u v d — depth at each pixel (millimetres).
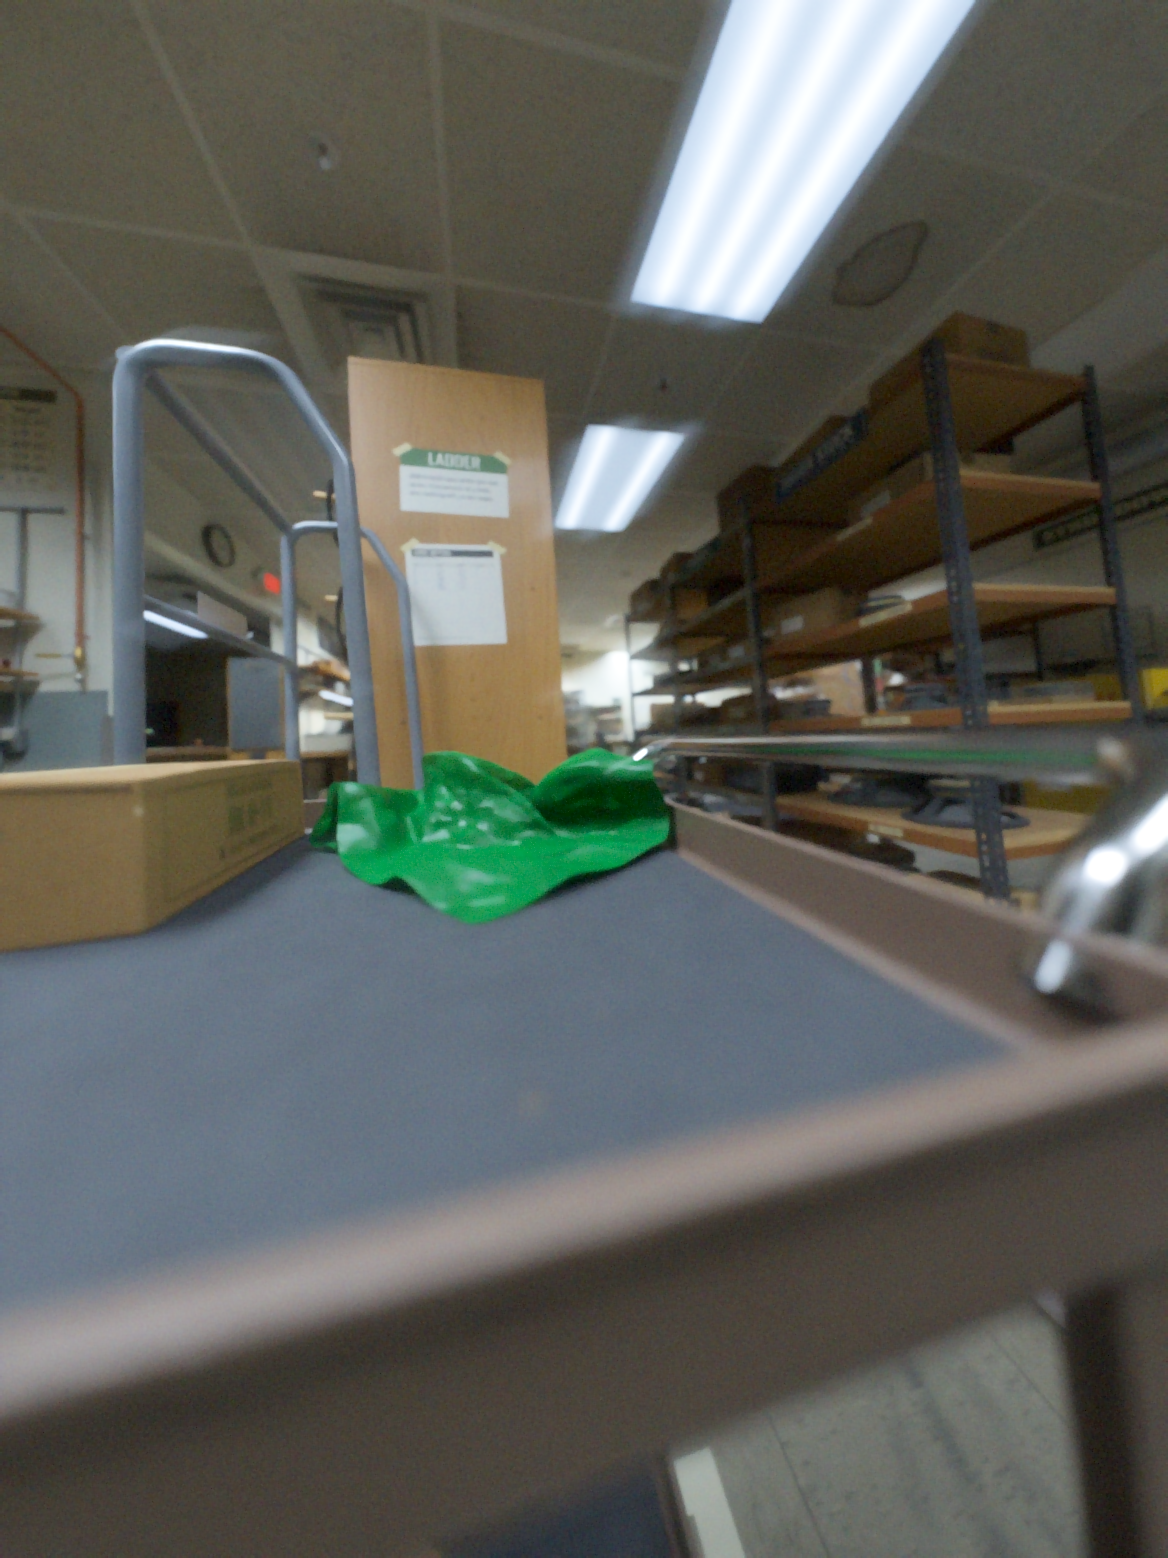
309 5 994
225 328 1737
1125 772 124
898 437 1586
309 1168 83
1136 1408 67
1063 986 98
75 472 1902
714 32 1054
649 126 1219
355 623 551
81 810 194
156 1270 67
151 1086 105
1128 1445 68
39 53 1042
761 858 212
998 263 1633
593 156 1276
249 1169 83
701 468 2816
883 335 1913
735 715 2361
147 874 200
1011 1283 59
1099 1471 96
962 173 1358
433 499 1100
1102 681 2377
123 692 496
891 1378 540
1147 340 1998
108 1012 137
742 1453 489
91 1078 109
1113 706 1284
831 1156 52
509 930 182
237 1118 95
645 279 1624
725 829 242
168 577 4175
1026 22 1068
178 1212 76
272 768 341
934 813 1402
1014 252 1597
